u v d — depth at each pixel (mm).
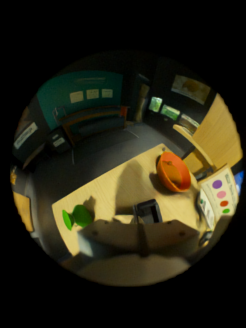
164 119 1850
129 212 147
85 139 1446
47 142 790
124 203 160
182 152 1826
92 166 1016
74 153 1119
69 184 759
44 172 695
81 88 512
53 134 645
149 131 2204
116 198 165
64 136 891
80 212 94
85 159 1077
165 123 1923
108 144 1383
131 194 177
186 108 915
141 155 273
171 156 257
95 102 1048
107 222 55
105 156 1176
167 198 177
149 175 221
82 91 594
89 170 965
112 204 154
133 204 161
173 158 259
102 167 1034
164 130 2141
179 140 1801
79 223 73
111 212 141
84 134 1281
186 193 190
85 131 1241
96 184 178
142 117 2530
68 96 473
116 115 1792
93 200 150
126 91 1160
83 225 78
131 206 157
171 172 240
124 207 153
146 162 254
